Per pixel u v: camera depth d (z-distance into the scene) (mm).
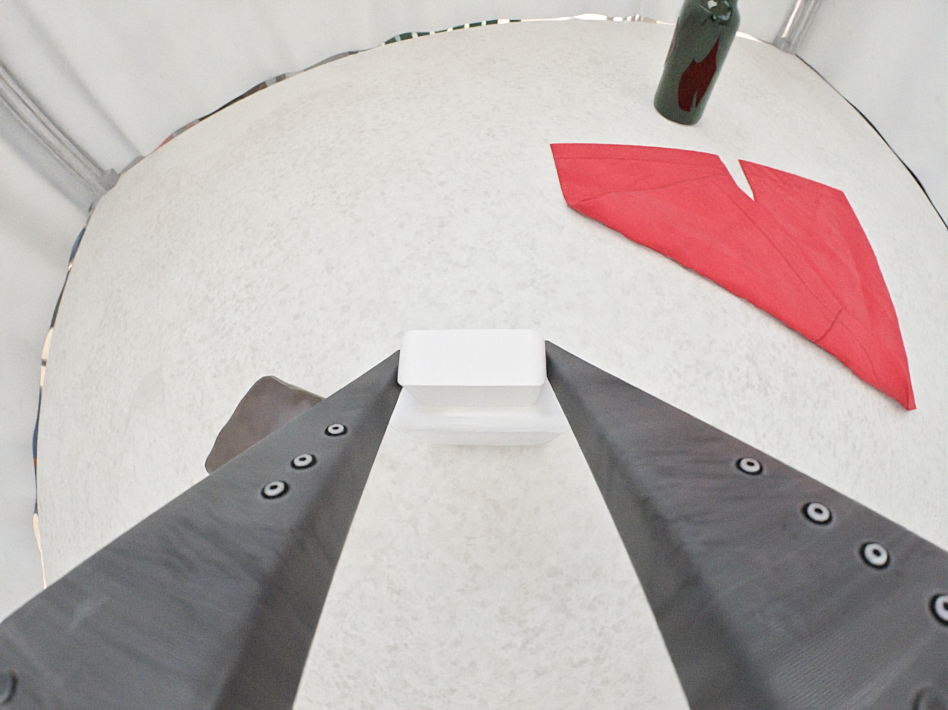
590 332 222
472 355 94
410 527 187
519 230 253
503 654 157
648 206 243
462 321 230
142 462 207
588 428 65
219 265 268
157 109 347
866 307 209
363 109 331
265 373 227
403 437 206
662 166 270
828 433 181
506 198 265
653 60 354
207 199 307
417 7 370
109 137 331
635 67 344
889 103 274
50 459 209
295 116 345
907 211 255
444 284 241
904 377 161
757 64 375
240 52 344
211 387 226
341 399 76
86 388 236
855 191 264
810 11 303
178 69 303
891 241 237
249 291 253
